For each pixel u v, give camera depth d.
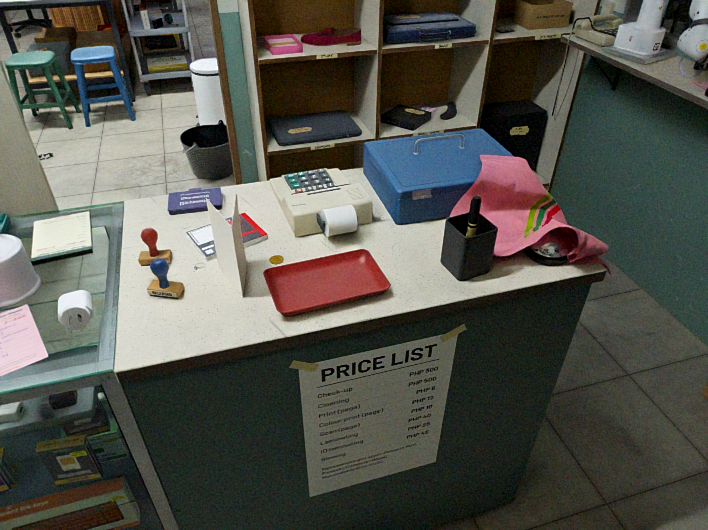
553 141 2.755
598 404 1.876
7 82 2.099
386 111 2.630
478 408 1.162
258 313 0.889
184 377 0.853
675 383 1.951
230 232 0.841
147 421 0.888
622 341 2.118
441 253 0.985
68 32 4.340
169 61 4.275
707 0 1.568
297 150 2.311
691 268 2.109
